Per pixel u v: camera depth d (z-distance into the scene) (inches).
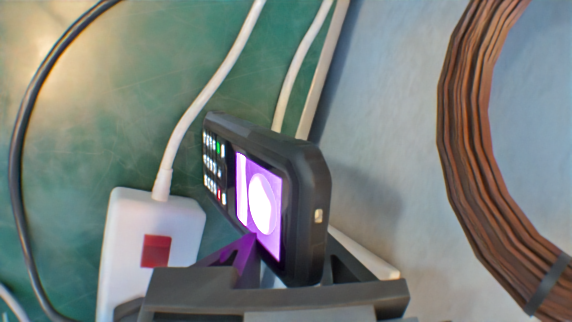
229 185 6.65
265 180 5.23
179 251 7.55
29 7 5.31
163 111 7.72
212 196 7.89
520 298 3.35
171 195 8.12
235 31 8.14
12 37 5.28
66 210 6.91
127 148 7.45
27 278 6.58
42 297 5.85
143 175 7.83
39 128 6.15
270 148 4.89
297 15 8.96
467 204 4.20
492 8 4.29
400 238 6.96
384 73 8.35
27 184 6.24
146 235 7.00
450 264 5.80
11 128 5.76
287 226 4.58
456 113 4.57
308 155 4.30
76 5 5.90
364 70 9.02
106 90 6.83
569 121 4.32
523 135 5.04
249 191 5.88
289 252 4.61
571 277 2.82
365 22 9.34
